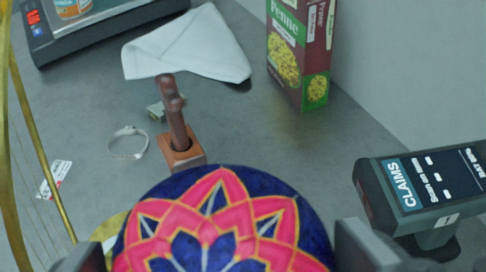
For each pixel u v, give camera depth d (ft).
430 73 1.527
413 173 1.144
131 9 2.521
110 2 2.461
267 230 0.359
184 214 0.360
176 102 1.499
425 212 1.055
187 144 1.755
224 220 0.354
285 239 0.360
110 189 1.750
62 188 1.759
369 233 0.368
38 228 1.612
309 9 1.635
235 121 2.006
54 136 1.989
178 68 2.294
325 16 1.669
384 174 1.145
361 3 1.719
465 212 1.080
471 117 1.416
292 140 1.907
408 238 1.443
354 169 1.195
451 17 1.312
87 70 2.361
